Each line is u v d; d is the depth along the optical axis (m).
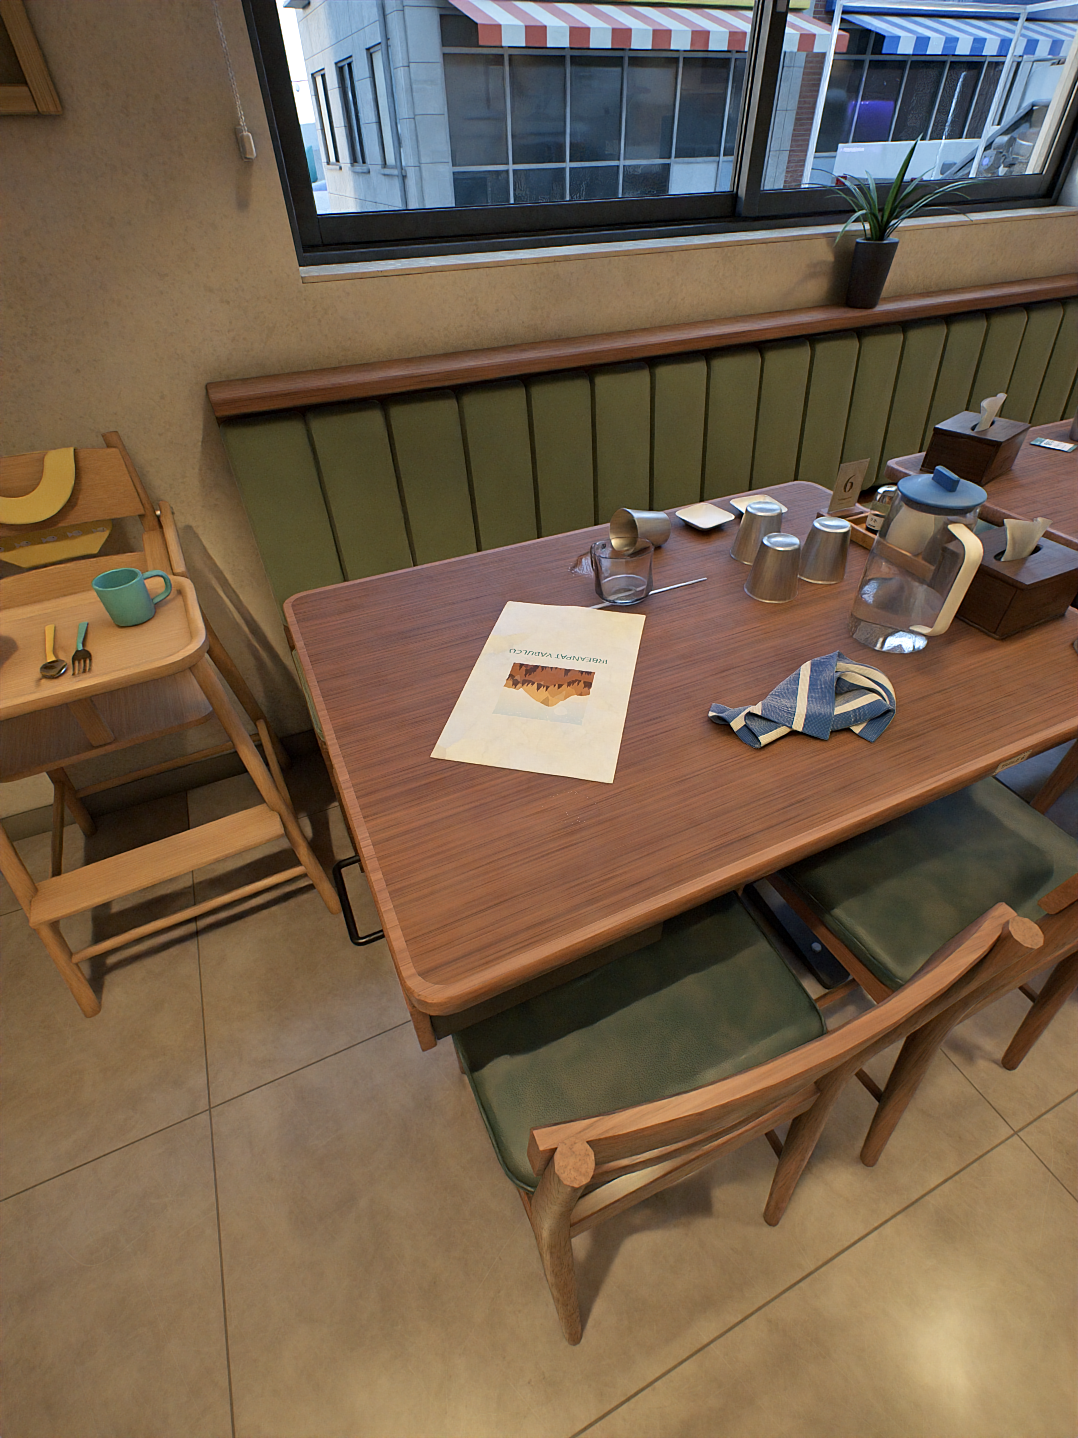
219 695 1.084
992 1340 0.898
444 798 0.675
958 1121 1.096
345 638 0.899
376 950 1.350
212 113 1.011
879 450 1.818
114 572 0.928
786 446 1.675
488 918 0.569
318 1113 1.124
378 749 0.732
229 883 1.482
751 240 1.473
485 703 0.786
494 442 1.370
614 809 0.659
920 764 0.697
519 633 0.898
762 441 1.644
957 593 0.735
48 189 0.987
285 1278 0.962
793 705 0.744
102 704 1.136
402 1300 0.940
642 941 0.658
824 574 0.975
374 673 0.838
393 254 1.312
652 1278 0.953
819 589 0.971
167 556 1.124
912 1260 0.963
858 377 1.672
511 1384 0.875
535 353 1.324
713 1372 0.880
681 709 0.773
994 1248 0.971
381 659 0.861
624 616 0.924
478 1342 0.906
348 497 1.303
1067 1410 0.848
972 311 1.755
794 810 0.653
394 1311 0.932
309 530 1.304
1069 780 1.244
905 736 0.730
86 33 0.917
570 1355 0.895
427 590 0.993
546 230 1.453
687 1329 0.912
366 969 1.319
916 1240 0.980
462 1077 1.163
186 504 1.314
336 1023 1.239
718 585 0.986
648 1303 0.933
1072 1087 1.132
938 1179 1.036
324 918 1.409
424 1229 1.001
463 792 0.680
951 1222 0.995
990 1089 1.132
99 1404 0.870
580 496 1.509
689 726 0.750
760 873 0.617
